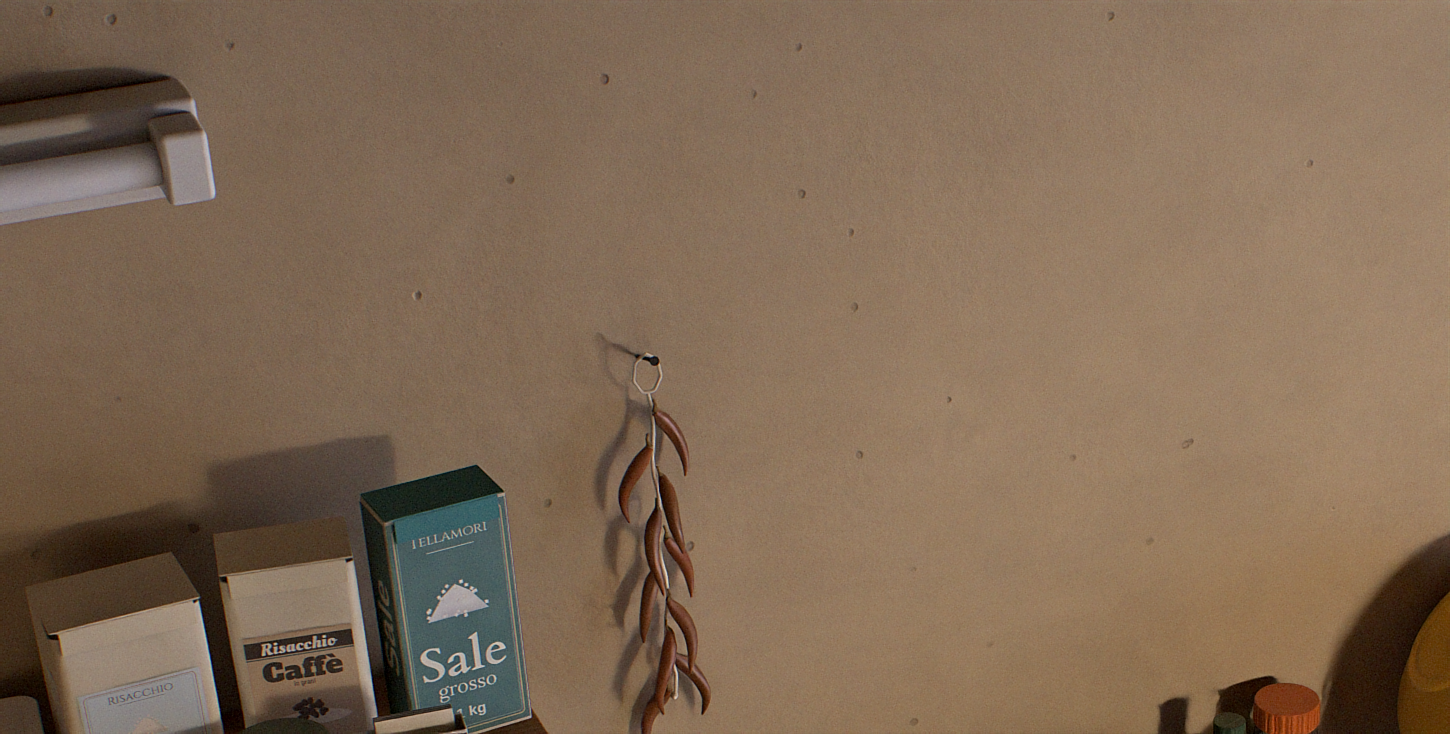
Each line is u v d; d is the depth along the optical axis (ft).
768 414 6.585
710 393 6.490
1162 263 6.880
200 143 5.413
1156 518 7.231
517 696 6.233
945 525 6.950
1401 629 7.784
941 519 6.936
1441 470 7.581
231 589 5.819
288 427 6.070
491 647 6.141
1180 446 7.159
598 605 6.614
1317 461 7.380
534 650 6.594
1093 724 7.452
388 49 5.780
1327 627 7.660
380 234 5.959
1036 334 6.812
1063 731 7.416
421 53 5.815
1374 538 7.587
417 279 6.045
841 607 6.926
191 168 5.428
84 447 5.883
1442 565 7.741
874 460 6.773
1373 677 7.820
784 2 6.121
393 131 5.867
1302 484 7.393
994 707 7.276
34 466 5.852
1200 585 7.397
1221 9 6.619
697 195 6.245
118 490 5.960
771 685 6.941
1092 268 6.796
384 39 5.766
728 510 6.655
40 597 5.715
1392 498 7.550
